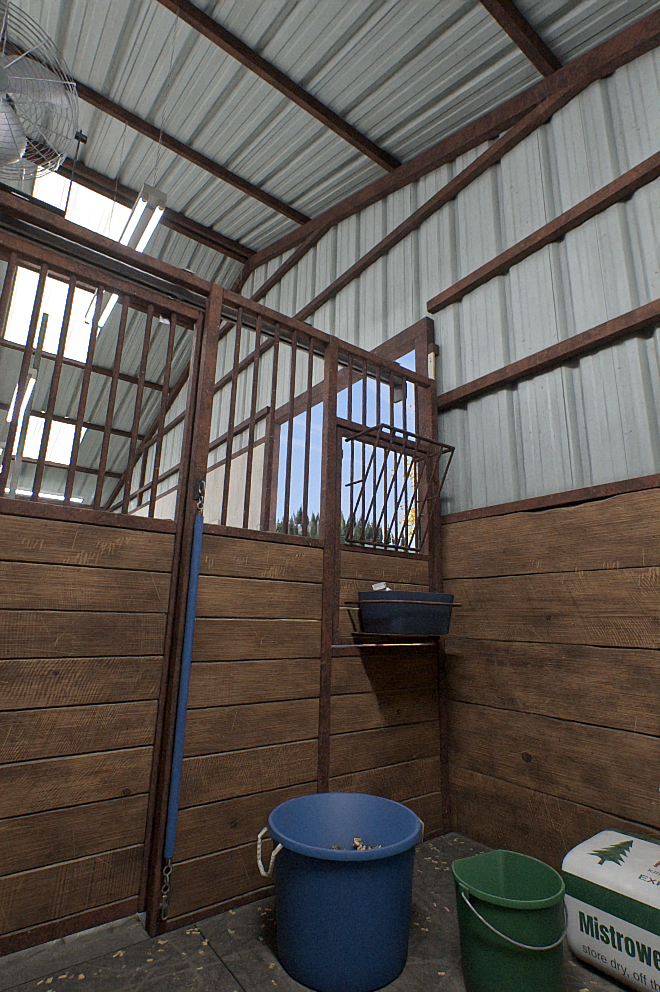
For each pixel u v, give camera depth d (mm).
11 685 1444
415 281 3199
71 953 1377
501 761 2102
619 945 1286
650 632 1737
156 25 2801
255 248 5336
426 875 1835
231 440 1943
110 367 6560
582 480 2110
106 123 3761
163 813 1539
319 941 1265
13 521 1524
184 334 6333
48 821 1440
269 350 4778
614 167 2218
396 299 3318
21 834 1398
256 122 3400
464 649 2345
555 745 1933
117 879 1514
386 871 1306
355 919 1264
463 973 1296
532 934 1188
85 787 1508
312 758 1891
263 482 4281
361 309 3624
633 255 2101
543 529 2124
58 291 5495
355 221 3898
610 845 1495
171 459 6733
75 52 3125
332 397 2288
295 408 4056
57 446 7778
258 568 1901
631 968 1258
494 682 2191
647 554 1786
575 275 2270
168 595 1766
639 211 2080
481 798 2149
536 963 1179
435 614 2074
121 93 3402
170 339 1965
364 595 2085
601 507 1944
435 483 2618
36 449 7724
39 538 1557
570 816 1847
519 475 2368
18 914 1361
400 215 3432
